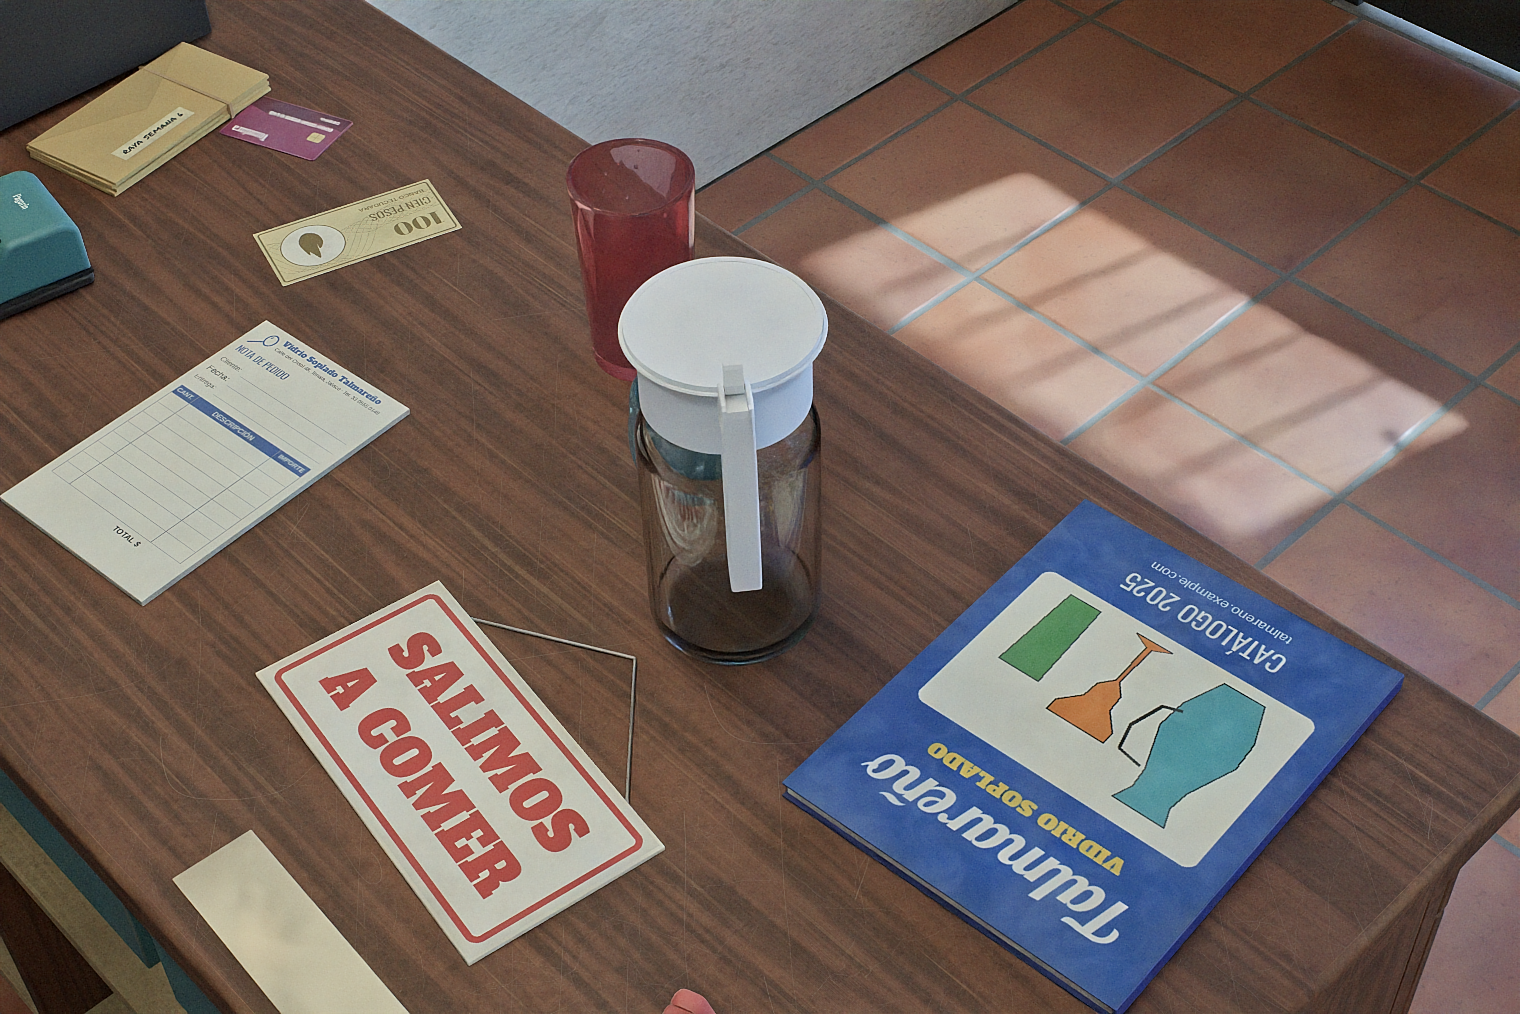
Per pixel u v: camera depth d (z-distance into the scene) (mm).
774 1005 1064
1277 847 1125
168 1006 1623
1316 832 1131
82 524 1304
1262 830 1118
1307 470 2633
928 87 3225
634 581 1268
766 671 1217
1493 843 2237
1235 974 1072
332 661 1224
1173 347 2798
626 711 1198
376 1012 1065
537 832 1137
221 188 1548
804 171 3084
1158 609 1228
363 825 1147
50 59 1590
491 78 2656
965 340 2816
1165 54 3278
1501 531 2554
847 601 1254
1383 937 1102
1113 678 1193
